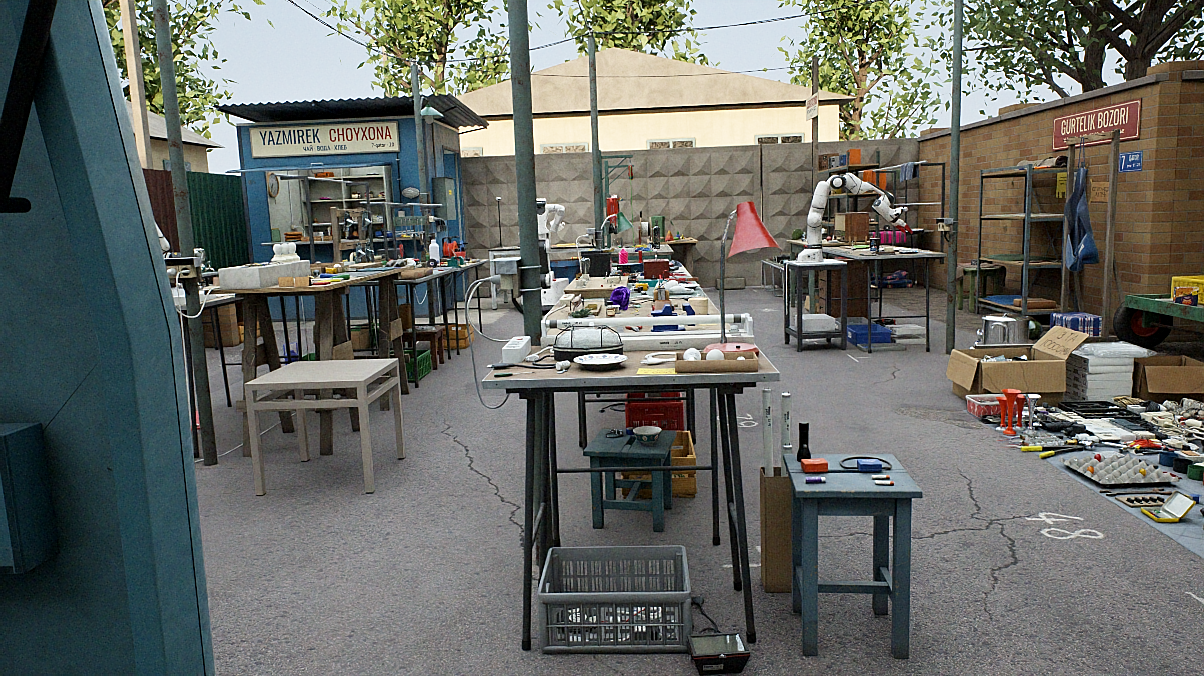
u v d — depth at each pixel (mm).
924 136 10616
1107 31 9925
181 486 826
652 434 2869
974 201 9164
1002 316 5643
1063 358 4364
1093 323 6375
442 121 10437
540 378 1955
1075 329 6385
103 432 871
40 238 835
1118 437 3673
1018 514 2915
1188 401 4185
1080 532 2738
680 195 11197
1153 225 6006
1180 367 4294
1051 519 2857
